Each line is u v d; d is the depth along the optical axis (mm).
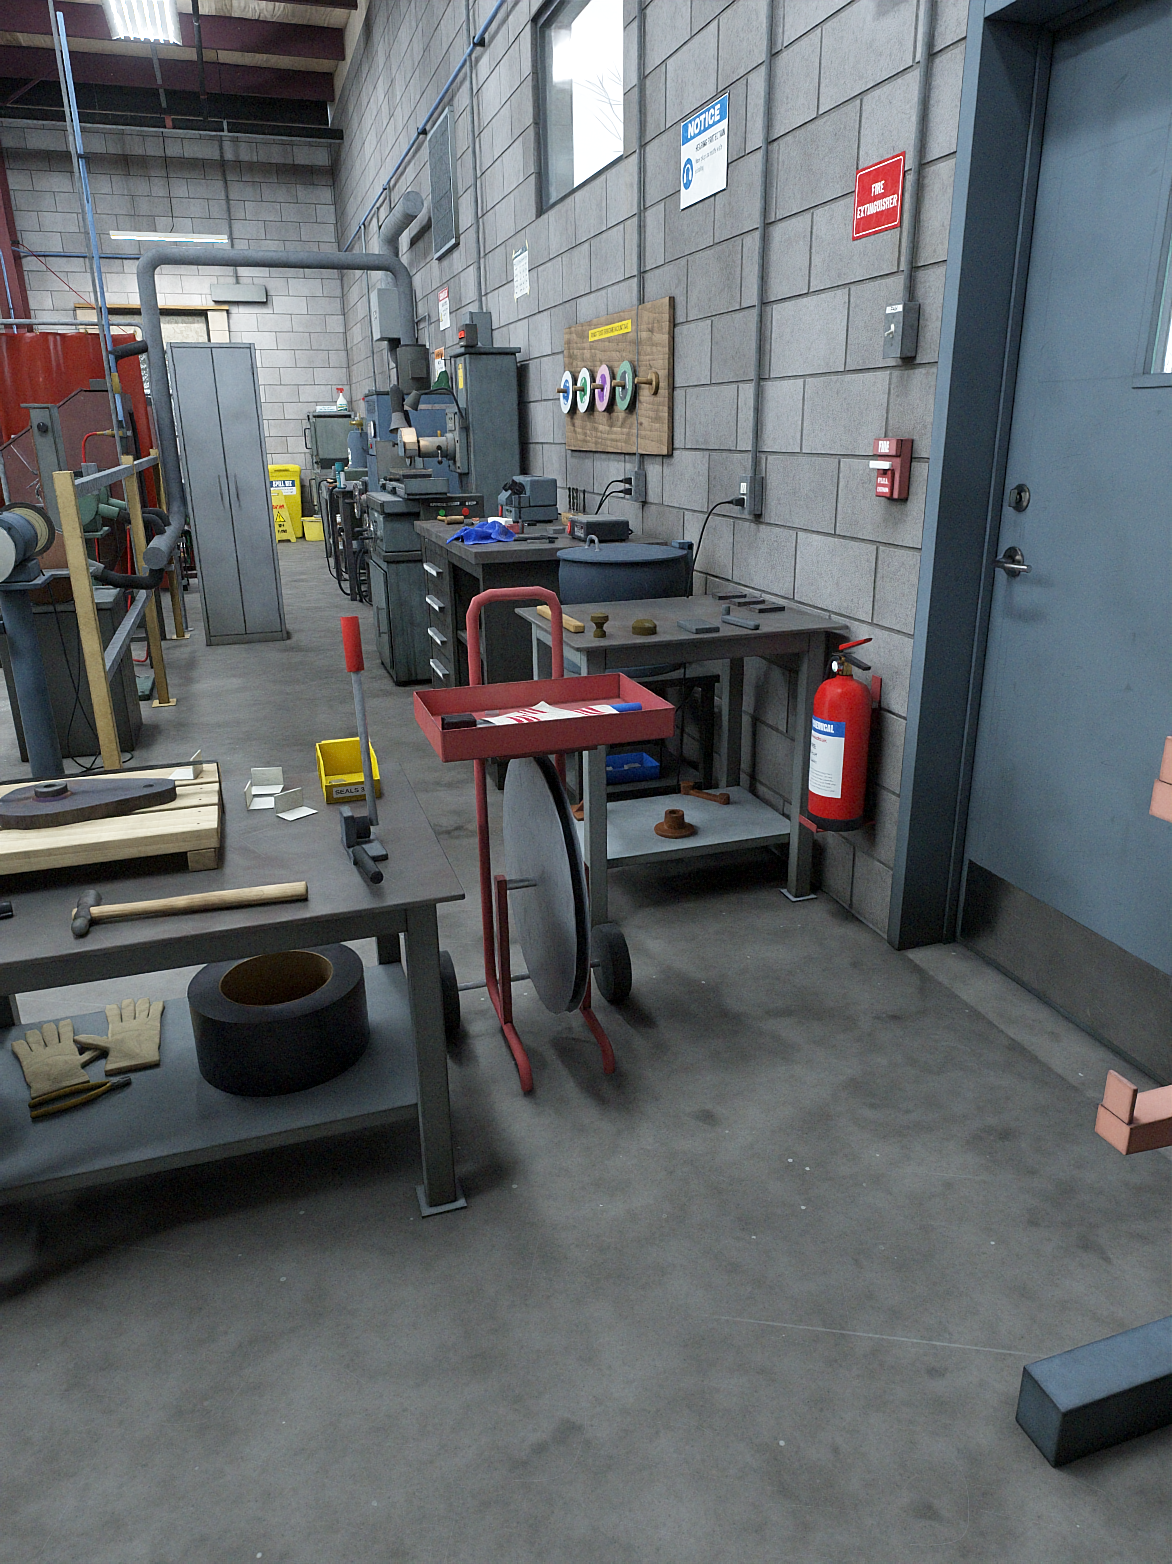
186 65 10881
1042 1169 1890
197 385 6118
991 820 2512
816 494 2806
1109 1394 1343
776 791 3236
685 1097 2107
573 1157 1939
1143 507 1985
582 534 3741
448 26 6110
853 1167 1902
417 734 4622
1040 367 2194
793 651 2720
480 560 3560
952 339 2205
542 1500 1321
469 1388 1477
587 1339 1553
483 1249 1726
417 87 7145
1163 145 1854
